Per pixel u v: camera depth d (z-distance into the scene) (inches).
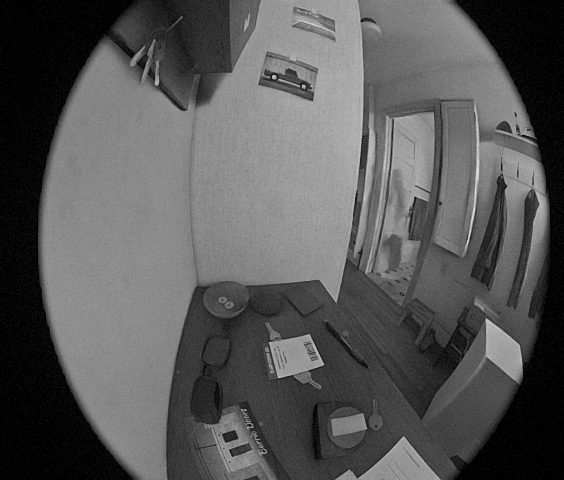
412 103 47.97
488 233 22.95
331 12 10.08
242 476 2.87
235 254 16.55
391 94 58.87
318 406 6.00
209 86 10.66
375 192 81.11
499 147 14.50
